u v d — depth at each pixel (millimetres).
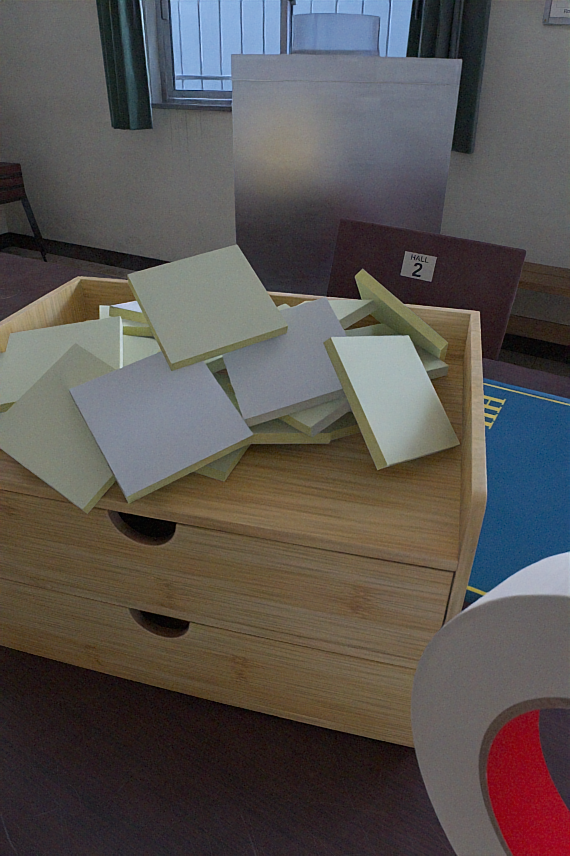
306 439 355
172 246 3463
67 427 336
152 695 411
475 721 146
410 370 362
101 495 326
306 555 310
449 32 2214
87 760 370
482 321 1178
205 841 331
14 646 437
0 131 3737
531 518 576
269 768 368
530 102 2244
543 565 139
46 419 338
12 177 3435
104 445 319
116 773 363
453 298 1201
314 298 482
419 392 358
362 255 1291
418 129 1430
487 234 2558
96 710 400
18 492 343
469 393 363
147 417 331
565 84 2158
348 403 350
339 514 316
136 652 398
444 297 1211
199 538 323
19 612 410
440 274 1206
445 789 164
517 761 157
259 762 372
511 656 131
